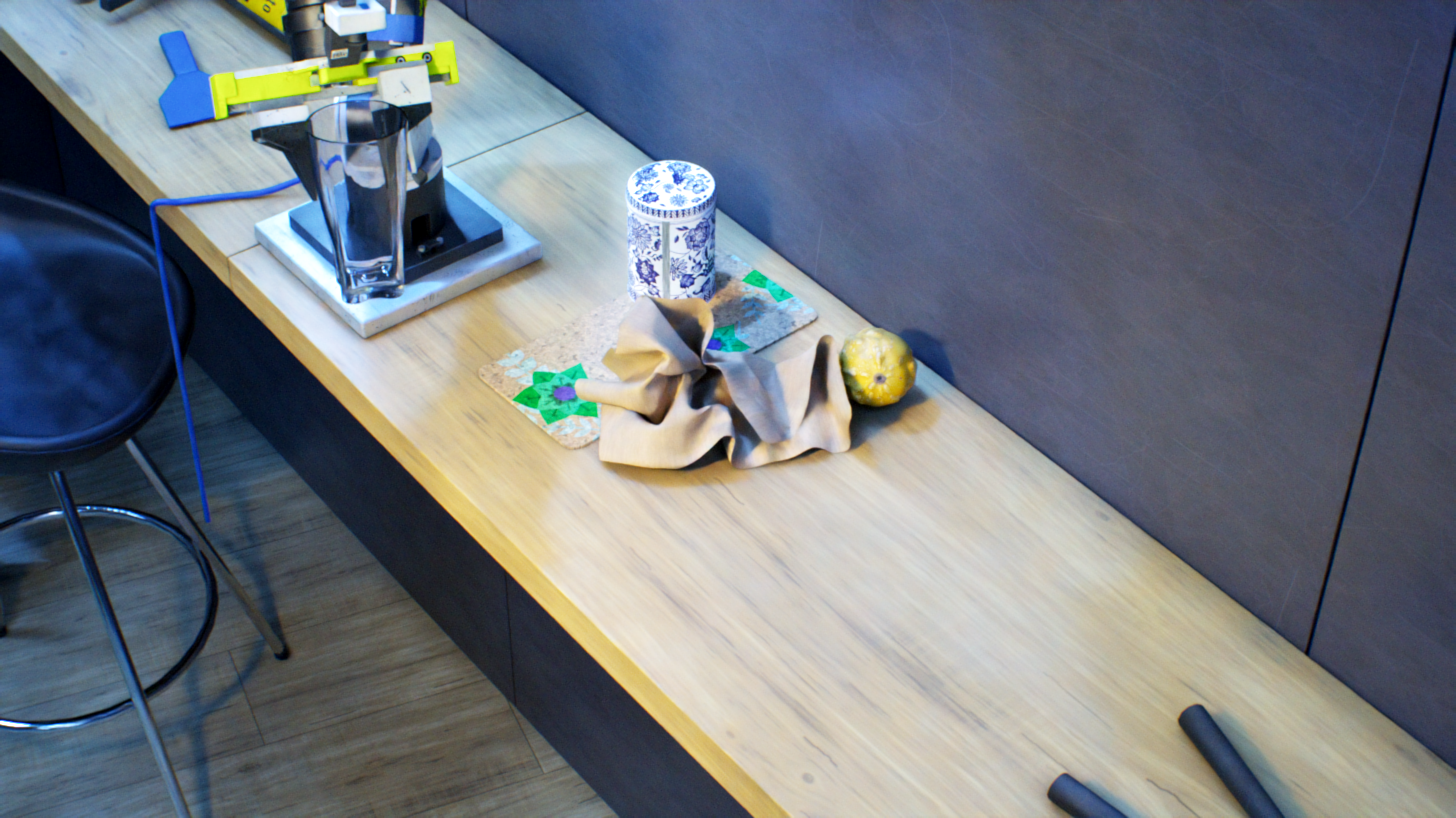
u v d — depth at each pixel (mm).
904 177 1825
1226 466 1639
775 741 1574
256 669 3058
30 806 2857
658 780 2718
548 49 2223
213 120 2185
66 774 2902
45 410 2396
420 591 3133
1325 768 1555
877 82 1803
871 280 1922
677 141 2092
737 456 1805
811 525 1747
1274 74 1445
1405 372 1452
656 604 1678
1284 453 1581
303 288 1975
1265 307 1539
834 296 1979
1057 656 1640
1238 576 1676
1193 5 1480
